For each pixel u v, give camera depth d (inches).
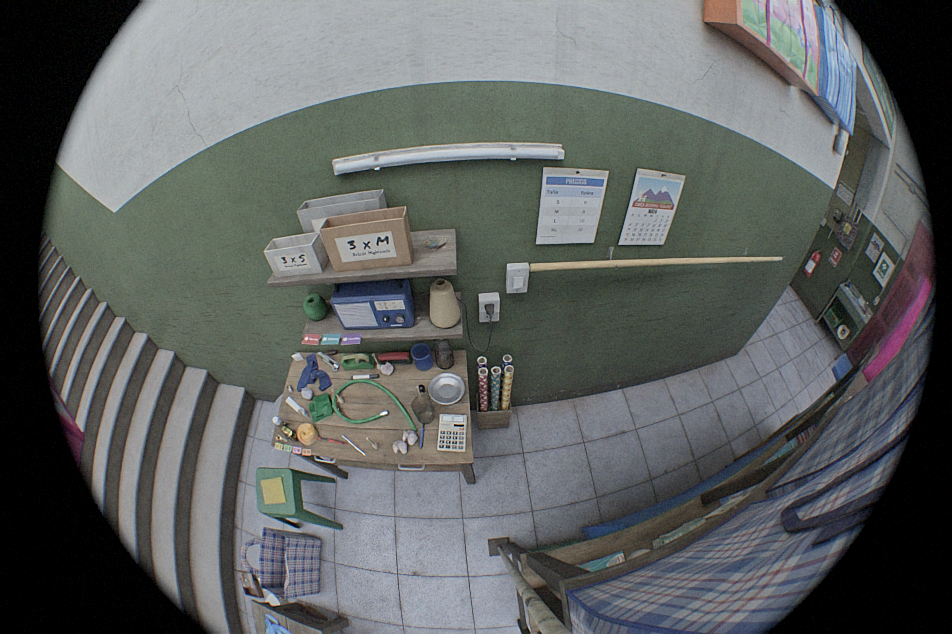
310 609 22.19
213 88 16.50
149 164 18.01
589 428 66.60
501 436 66.21
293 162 26.47
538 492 54.66
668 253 41.33
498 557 42.32
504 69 23.10
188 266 32.33
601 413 69.57
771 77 18.47
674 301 50.04
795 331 82.03
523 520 49.41
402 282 35.11
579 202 33.99
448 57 21.76
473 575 38.64
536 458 61.43
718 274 46.30
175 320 40.78
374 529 45.55
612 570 8.39
